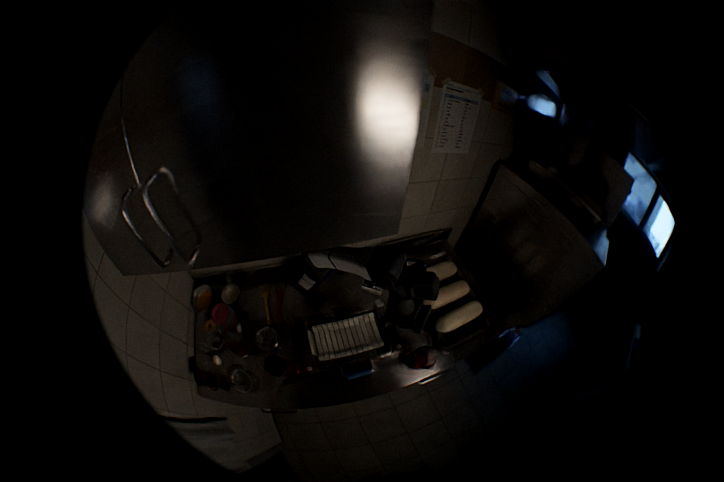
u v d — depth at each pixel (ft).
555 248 1.774
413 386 3.396
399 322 1.320
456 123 2.023
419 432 2.240
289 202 0.794
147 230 0.466
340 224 0.996
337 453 1.590
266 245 0.909
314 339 2.005
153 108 0.210
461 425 2.224
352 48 0.448
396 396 3.174
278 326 2.117
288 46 0.370
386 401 3.056
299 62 0.428
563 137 2.565
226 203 0.660
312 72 0.471
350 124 0.657
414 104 0.671
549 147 2.890
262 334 1.962
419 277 1.206
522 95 1.909
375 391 1.596
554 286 1.753
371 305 2.549
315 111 0.575
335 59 0.462
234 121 0.470
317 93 0.531
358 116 0.644
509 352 3.819
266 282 2.627
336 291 2.694
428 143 2.127
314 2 0.268
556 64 0.843
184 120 0.349
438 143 2.155
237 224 0.753
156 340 0.639
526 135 2.551
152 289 0.984
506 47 1.291
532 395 2.283
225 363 1.416
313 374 1.686
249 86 0.413
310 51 0.412
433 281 1.174
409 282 1.203
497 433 1.594
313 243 1.023
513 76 1.646
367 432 2.273
